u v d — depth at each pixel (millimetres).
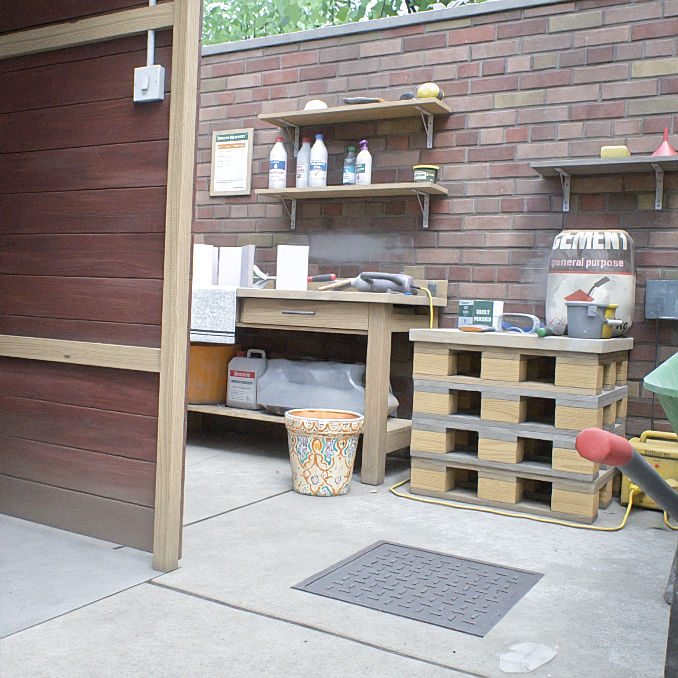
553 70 3280
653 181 3085
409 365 3614
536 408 2943
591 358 2609
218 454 3540
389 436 3150
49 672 1428
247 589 1888
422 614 1784
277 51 3962
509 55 3371
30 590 1810
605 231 2940
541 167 3105
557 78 3268
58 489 2223
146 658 1503
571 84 3244
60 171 2209
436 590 1942
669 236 3059
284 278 3310
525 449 2964
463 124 3474
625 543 2419
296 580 1961
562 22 3255
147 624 1660
